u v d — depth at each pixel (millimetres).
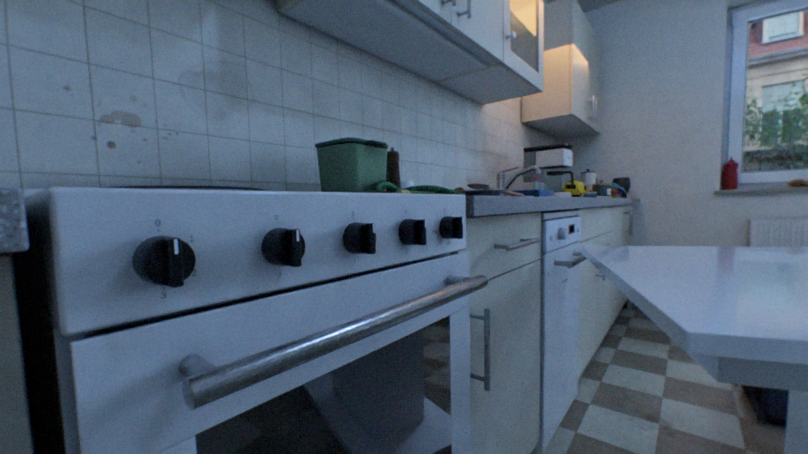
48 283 256
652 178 2825
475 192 858
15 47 620
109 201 252
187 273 272
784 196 2381
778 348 358
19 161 627
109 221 252
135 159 757
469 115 1887
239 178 935
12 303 236
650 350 2125
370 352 457
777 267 715
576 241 1368
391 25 1099
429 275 556
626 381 1767
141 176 766
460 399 643
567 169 3219
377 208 470
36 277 300
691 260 827
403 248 514
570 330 1344
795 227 2292
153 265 255
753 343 365
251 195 334
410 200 524
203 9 856
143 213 268
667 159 2757
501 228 848
